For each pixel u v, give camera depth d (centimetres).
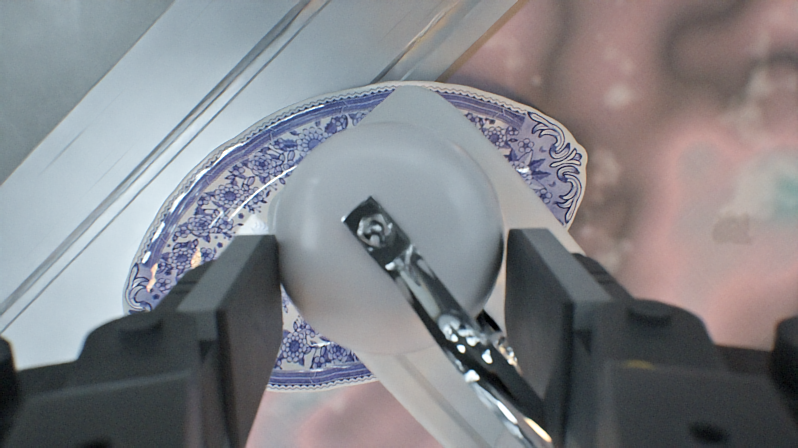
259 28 30.6
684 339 6.6
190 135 32.6
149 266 29.8
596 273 10.0
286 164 30.4
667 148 31.4
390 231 10.3
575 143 28.8
